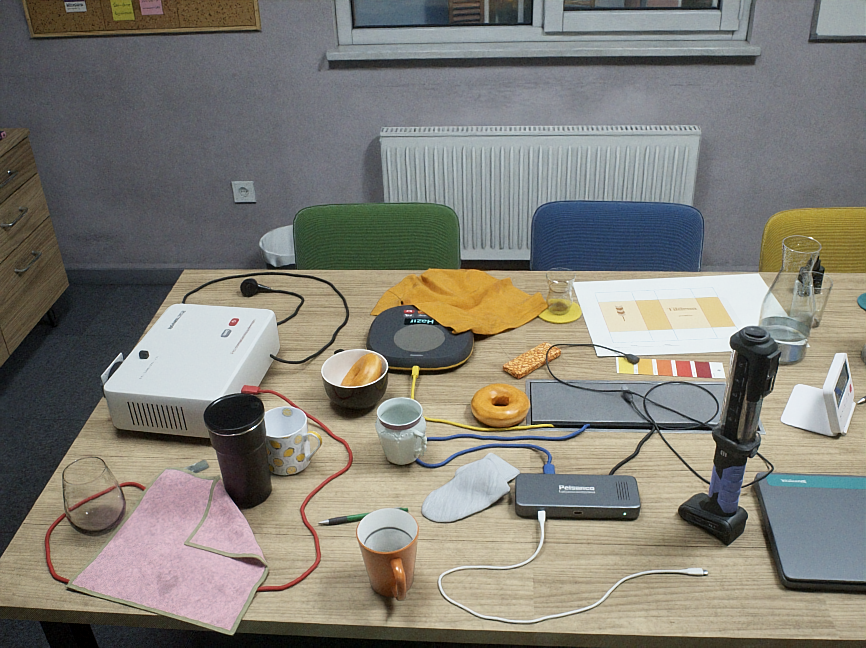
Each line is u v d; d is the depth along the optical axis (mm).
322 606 1212
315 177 3274
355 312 1880
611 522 1327
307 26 2980
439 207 2176
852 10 2791
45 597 1239
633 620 1170
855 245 2085
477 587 1230
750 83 2960
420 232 2191
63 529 1355
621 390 1583
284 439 1401
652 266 2173
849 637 1128
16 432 2764
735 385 1162
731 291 1892
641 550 1276
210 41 3033
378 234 2198
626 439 1490
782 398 1568
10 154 2868
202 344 1607
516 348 1739
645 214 2131
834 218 2066
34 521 1372
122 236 3472
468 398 1606
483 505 1360
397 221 2184
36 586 1257
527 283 1958
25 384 2990
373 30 3016
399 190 3162
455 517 1340
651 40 2958
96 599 1234
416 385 1647
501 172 3095
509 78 3021
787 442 1465
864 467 1404
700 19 2886
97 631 2090
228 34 3015
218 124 3193
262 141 3215
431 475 1433
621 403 1574
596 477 1375
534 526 1327
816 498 1317
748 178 3139
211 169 3290
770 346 1111
